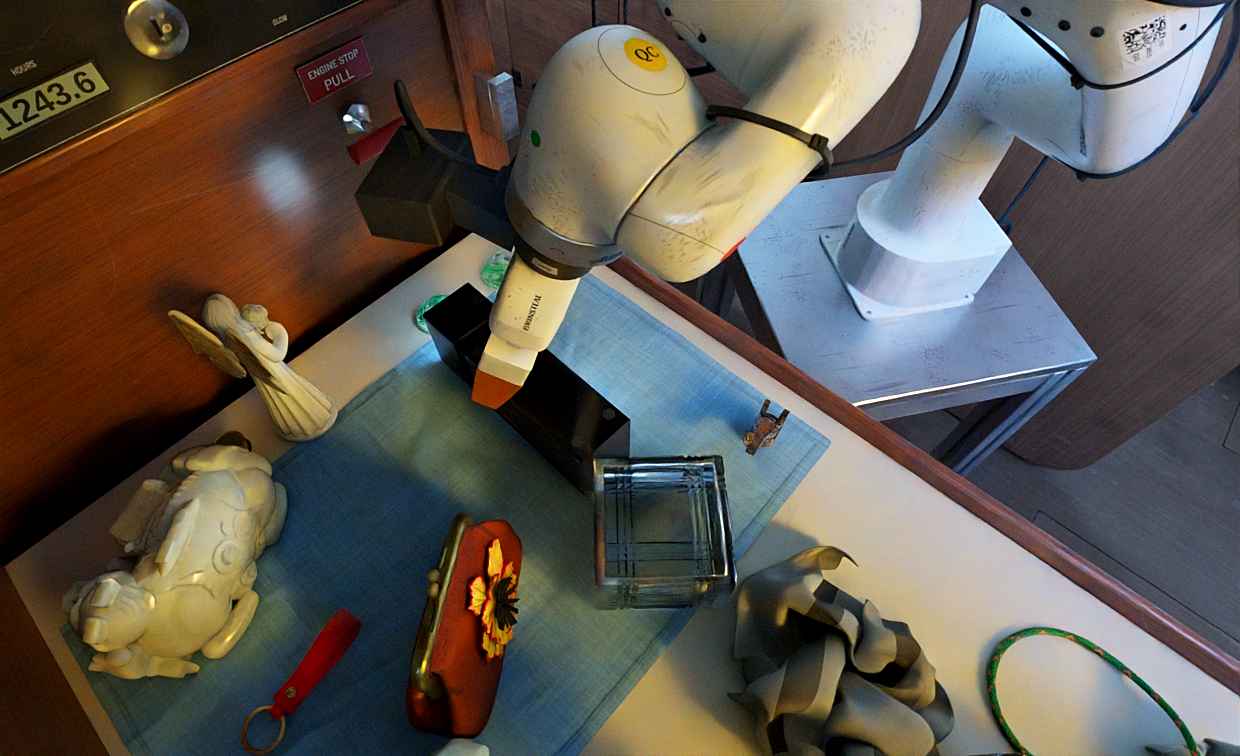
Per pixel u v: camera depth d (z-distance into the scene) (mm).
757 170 264
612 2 1516
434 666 350
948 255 603
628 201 280
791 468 514
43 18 310
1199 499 1403
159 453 564
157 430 548
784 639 438
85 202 406
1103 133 372
